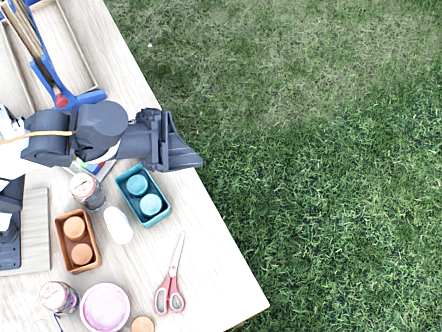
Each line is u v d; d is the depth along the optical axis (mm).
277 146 1938
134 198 1274
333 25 2177
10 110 1393
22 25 1036
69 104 1324
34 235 1237
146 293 1186
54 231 1253
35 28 1315
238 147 1975
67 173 1311
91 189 1162
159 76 2113
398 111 2005
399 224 1831
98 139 698
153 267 1209
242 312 1161
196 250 1221
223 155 1965
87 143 714
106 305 1170
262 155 1958
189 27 2203
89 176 1173
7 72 1444
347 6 2215
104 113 694
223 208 1885
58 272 1213
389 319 1705
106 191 1287
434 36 2139
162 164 789
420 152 1934
